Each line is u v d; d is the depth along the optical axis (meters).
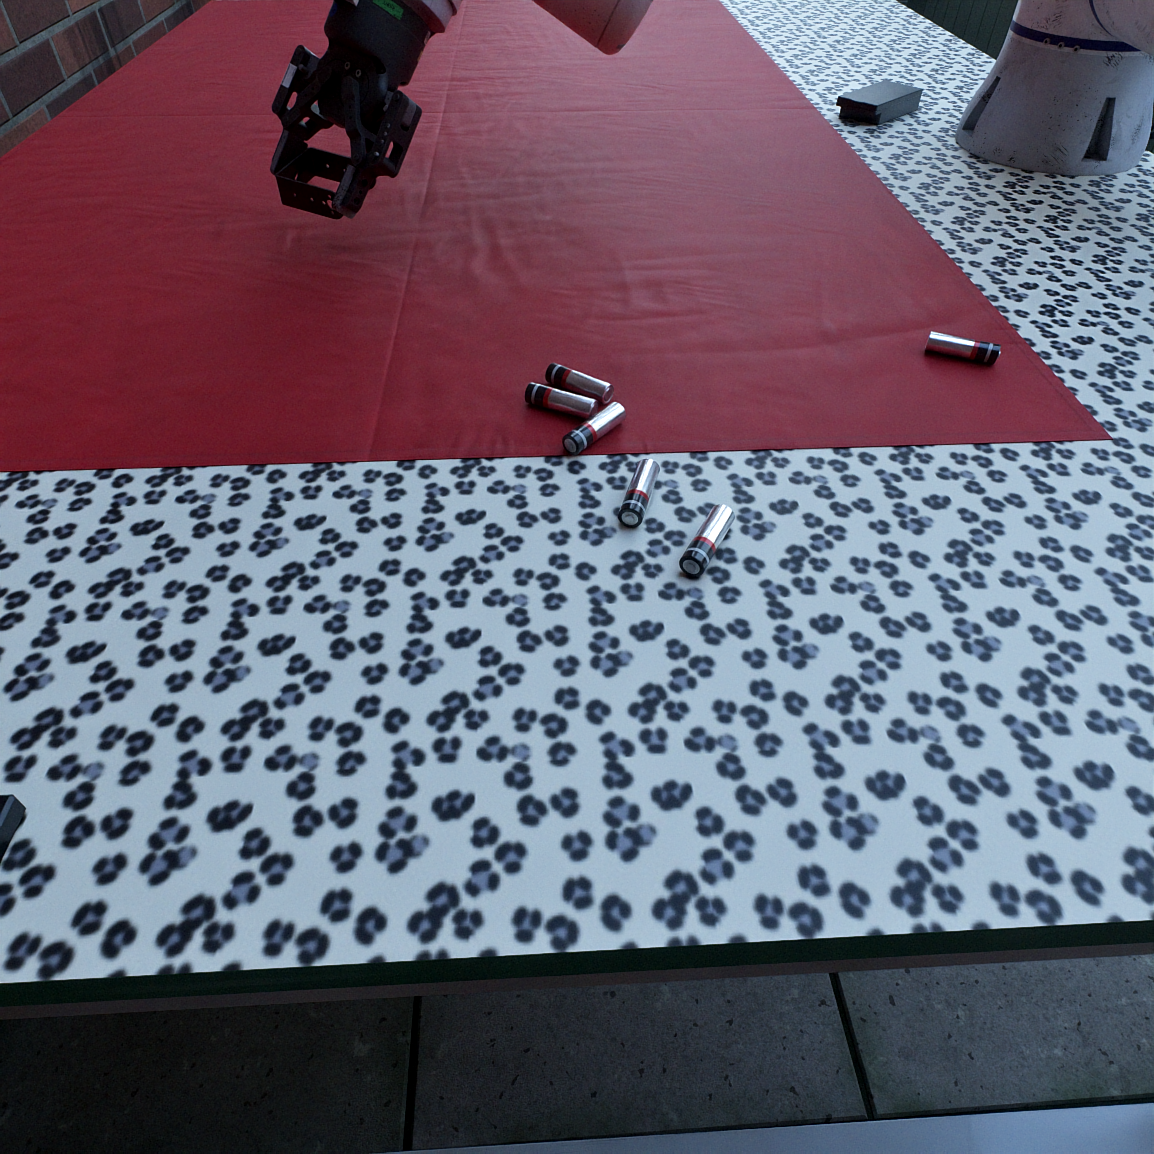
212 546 0.442
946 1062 1.072
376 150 0.641
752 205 0.794
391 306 0.640
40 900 0.303
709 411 0.537
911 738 0.356
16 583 0.421
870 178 0.848
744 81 1.115
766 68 1.165
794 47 1.259
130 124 0.967
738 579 0.426
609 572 0.429
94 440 0.510
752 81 1.115
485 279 0.675
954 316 0.632
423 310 0.636
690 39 1.290
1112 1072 1.065
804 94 1.073
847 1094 1.045
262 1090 1.046
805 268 0.693
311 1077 1.057
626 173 0.856
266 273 0.681
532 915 0.300
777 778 0.341
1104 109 0.837
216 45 1.248
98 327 0.614
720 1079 1.057
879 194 0.816
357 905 0.302
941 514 0.464
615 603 0.413
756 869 0.313
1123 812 0.331
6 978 0.284
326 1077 1.057
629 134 0.948
